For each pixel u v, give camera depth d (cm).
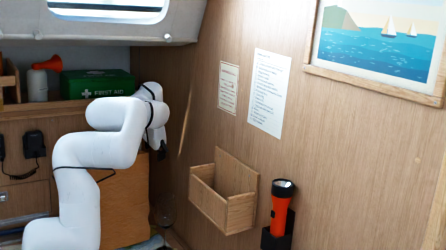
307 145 100.3
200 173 134.3
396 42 77.3
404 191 79.5
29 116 152.7
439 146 72.8
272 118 110.4
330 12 89.7
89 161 94.4
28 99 159.1
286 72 103.9
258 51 112.6
